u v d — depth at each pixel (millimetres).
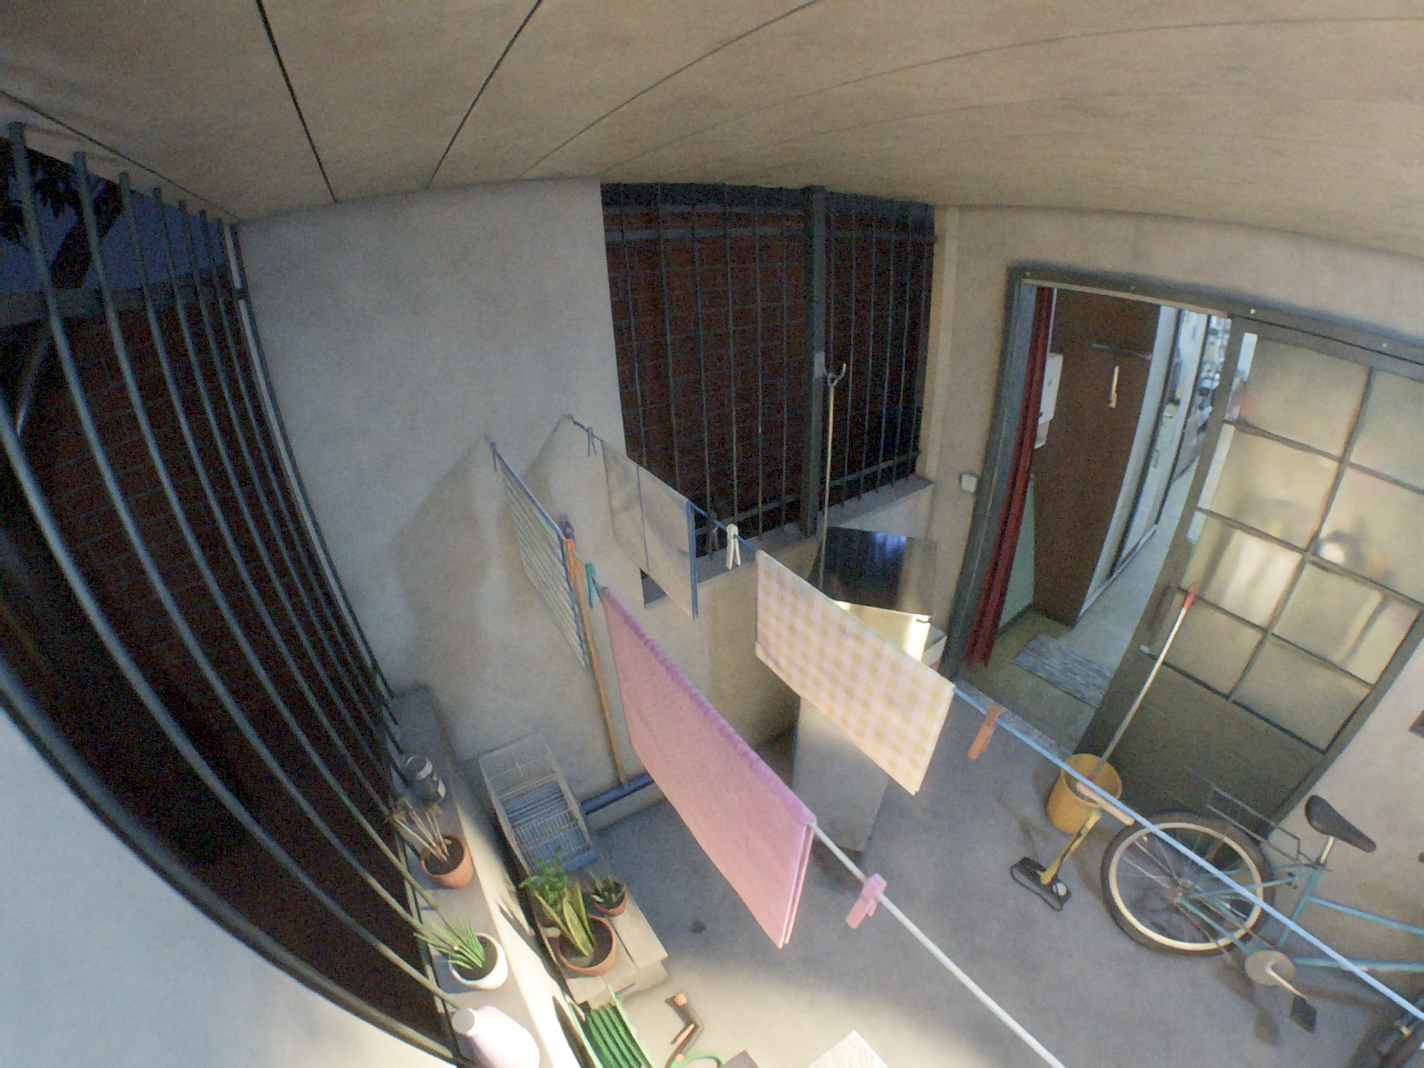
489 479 1328
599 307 1314
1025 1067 1066
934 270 2097
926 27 348
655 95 570
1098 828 1801
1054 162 835
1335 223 657
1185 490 4590
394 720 1276
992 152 835
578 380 1360
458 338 1158
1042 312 1962
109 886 115
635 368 1531
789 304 3644
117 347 350
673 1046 1309
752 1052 1278
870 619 1388
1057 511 2931
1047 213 1586
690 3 325
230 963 160
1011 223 1722
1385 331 770
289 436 1021
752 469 4028
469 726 1561
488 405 1257
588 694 1777
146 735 1543
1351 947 880
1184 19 222
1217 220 1089
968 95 523
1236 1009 957
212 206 619
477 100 502
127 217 372
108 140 272
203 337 1895
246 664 2497
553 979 1197
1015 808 1990
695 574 973
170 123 301
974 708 2552
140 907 125
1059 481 2870
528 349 1259
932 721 535
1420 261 633
